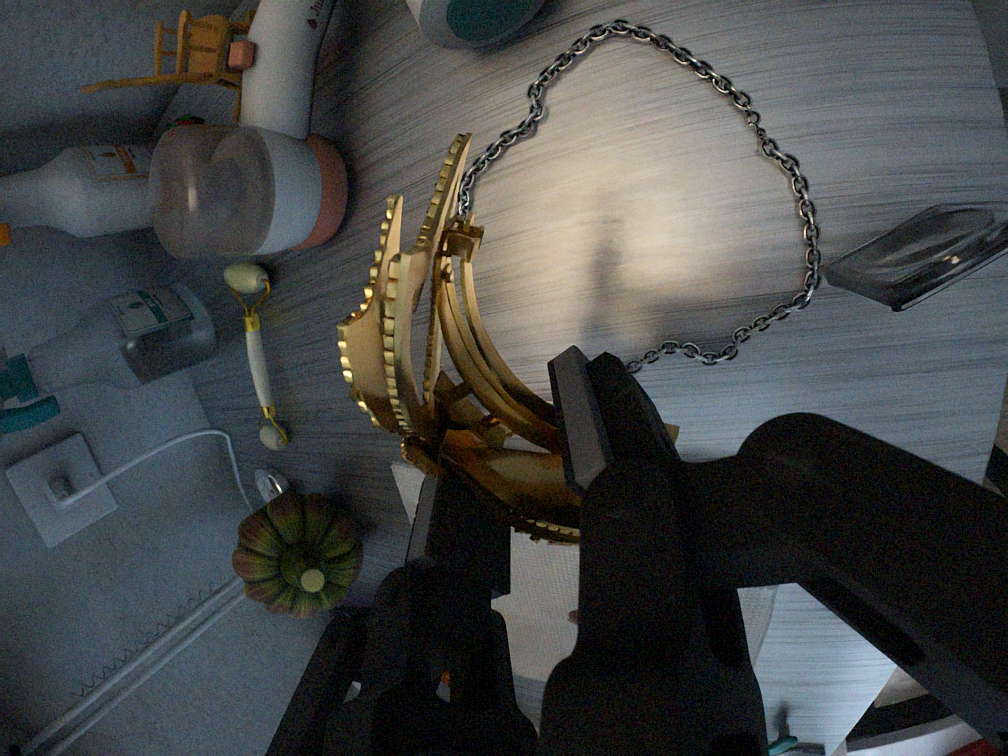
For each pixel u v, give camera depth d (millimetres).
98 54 137
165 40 164
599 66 109
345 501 280
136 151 208
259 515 232
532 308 156
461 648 61
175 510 324
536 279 150
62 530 214
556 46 111
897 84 68
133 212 208
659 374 143
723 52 90
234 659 341
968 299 80
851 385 111
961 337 85
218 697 308
